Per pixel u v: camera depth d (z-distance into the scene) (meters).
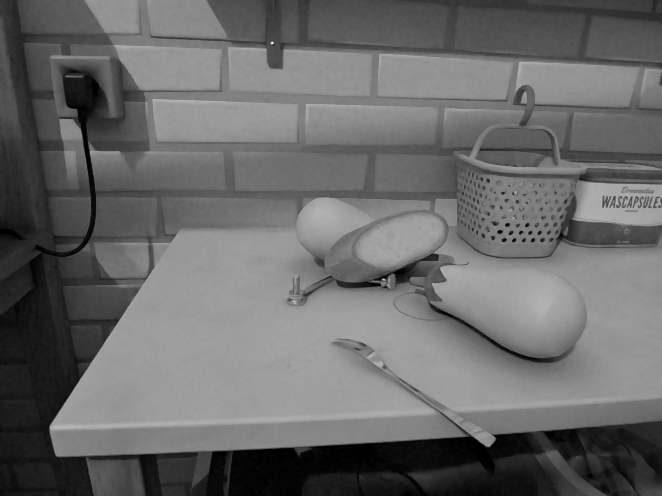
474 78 0.705
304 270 0.567
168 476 0.895
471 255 0.638
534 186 0.587
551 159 0.676
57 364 0.735
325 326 0.435
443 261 0.612
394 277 0.523
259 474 0.750
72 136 0.669
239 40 0.652
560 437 0.737
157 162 0.695
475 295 0.403
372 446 0.811
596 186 0.654
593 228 0.676
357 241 0.502
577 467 0.683
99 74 0.606
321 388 0.345
